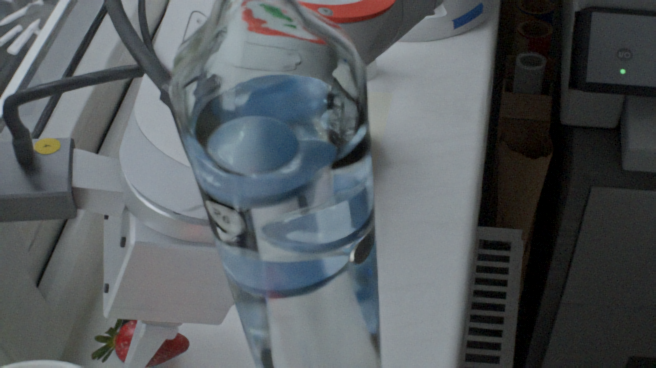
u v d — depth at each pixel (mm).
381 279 655
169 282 485
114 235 508
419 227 684
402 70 795
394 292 647
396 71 794
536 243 1617
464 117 754
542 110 1158
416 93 775
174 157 420
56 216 461
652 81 1008
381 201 702
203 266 477
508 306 982
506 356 942
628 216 1134
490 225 1355
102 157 477
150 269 474
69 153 466
